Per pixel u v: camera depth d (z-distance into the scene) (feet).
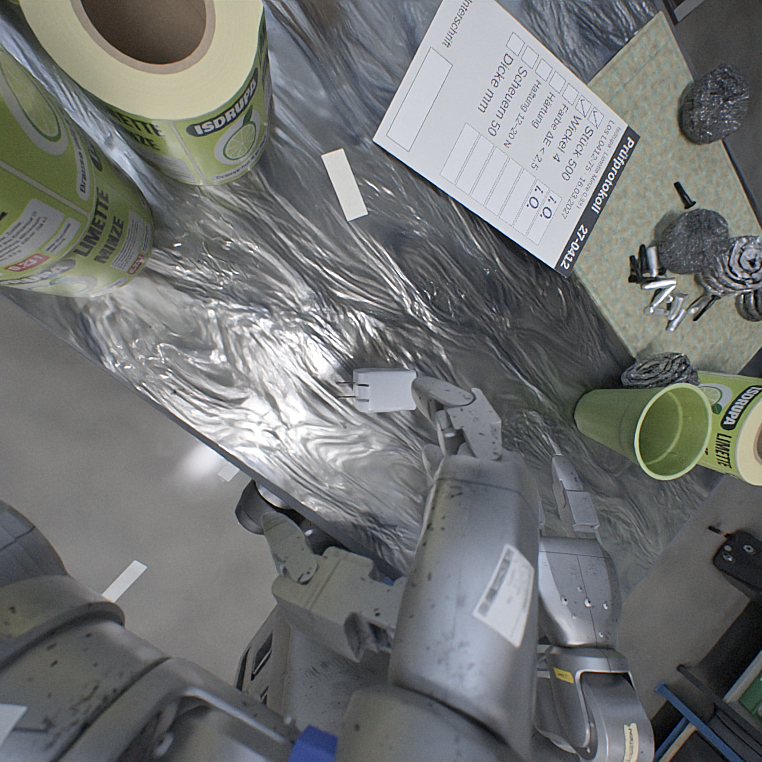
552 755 1.061
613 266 1.496
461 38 1.200
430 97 1.203
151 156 0.944
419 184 1.251
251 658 1.057
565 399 1.559
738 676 7.124
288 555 0.462
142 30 0.891
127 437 3.631
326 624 0.387
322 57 1.112
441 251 1.310
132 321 1.094
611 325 1.551
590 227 1.417
